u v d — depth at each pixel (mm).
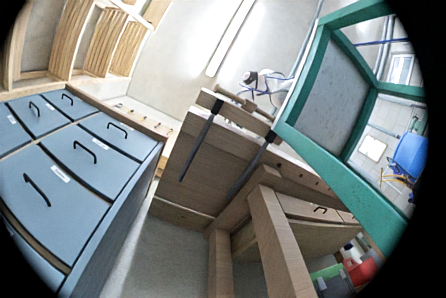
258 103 2189
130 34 1259
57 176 222
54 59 563
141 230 598
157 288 349
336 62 292
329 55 288
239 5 1655
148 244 544
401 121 972
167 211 685
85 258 129
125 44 1300
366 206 77
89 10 472
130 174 392
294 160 591
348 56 272
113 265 353
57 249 105
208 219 693
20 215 89
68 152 303
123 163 414
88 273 125
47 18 362
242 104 490
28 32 287
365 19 116
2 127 147
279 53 1894
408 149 479
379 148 1370
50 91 453
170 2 1340
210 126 500
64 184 223
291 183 617
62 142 312
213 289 324
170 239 631
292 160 570
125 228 436
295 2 1516
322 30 239
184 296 354
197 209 686
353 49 239
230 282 354
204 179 614
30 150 200
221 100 430
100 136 454
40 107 334
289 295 132
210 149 563
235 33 1834
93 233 190
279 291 157
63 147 301
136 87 2159
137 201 533
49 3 306
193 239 691
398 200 703
